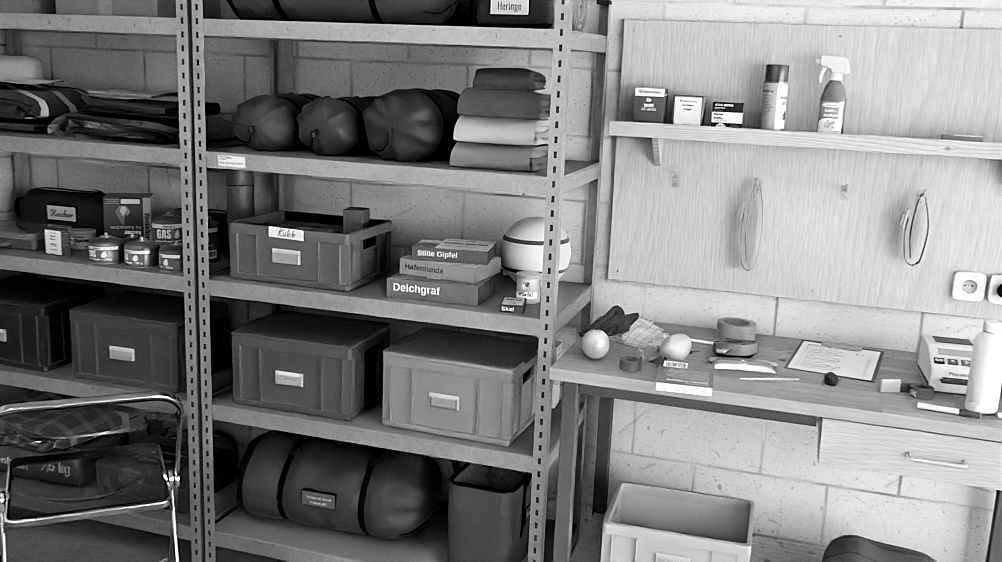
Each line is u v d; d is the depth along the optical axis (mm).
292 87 3277
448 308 2711
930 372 2469
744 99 2842
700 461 3109
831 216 2829
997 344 2279
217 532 3102
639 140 2957
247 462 3113
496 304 2776
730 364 2602
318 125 2792
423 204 3234
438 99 2808
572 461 2613
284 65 3271
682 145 2921
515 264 2909
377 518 2982
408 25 2589
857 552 2719
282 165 2783
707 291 3000
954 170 2707
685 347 2596
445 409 2823
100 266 3050
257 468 3096
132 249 3033
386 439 2847
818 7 2753
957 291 2743
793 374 2579
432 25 2688
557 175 2540
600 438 3112
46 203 3521
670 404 2505
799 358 2713
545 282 2605
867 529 2987
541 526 2744
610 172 3023
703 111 2826
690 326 3018
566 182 2617
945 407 2325
